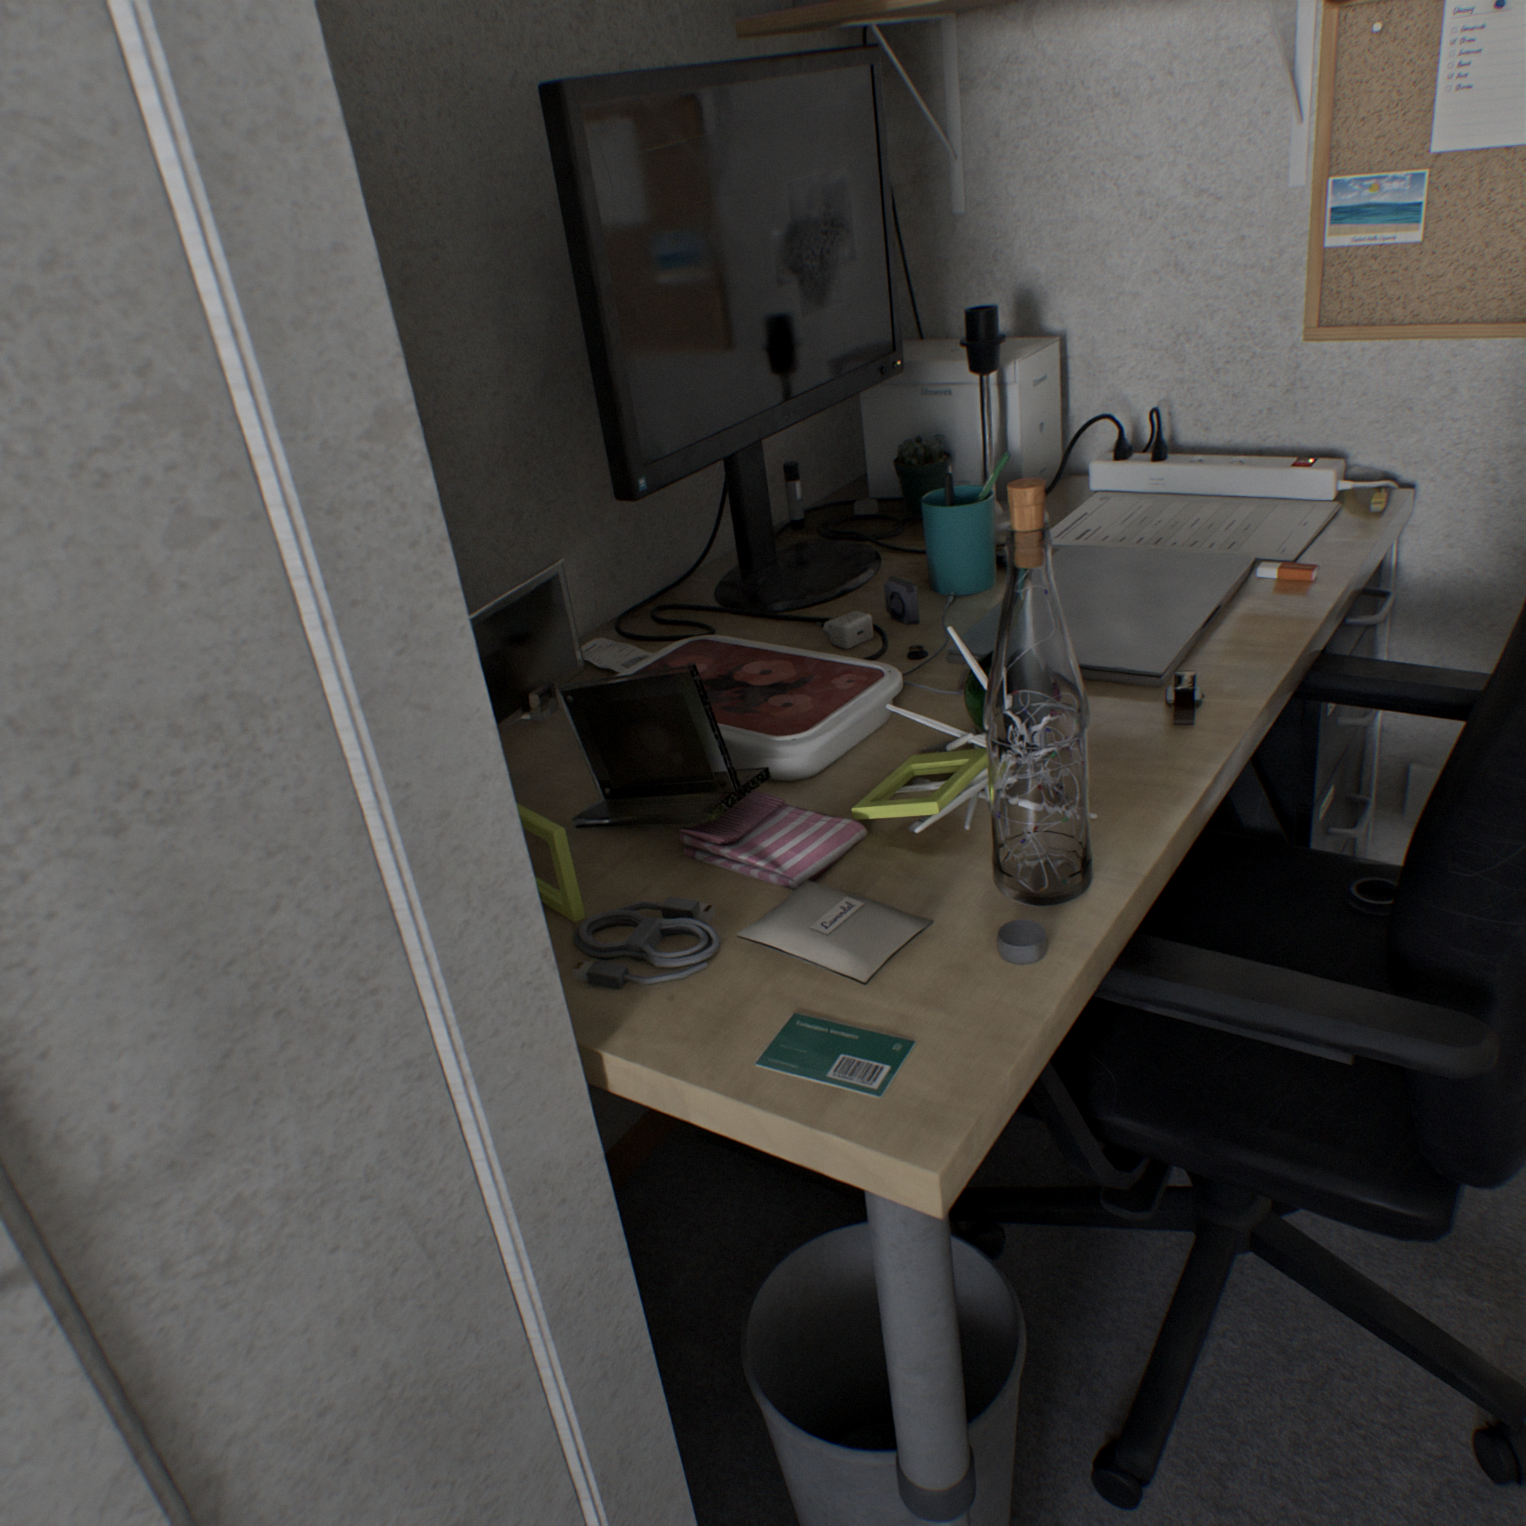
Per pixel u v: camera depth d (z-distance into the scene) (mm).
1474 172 1431
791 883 964
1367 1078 1107
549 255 1378
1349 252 1533
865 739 1168
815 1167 756
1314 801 1517
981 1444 1104
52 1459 553
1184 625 1255
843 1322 1326
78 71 477
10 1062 517
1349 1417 1328
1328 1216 1050
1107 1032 1204
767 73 1345
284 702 594
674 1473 979
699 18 1509
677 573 1646
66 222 482
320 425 576
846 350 1559
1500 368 1513
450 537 1331
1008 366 1632
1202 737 1089
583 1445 875
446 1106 724
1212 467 1623
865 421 1785
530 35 1308
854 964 845
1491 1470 1241
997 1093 750
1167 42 1550
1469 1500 1239
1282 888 1368
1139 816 991
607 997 877
